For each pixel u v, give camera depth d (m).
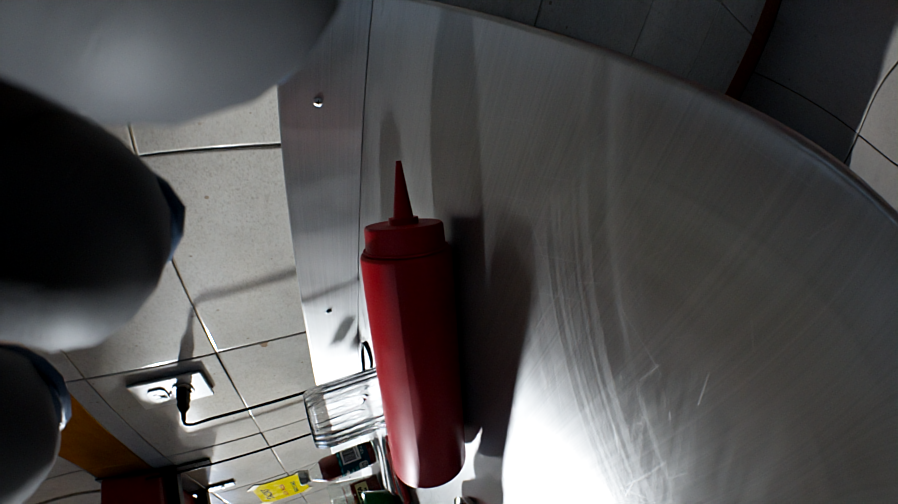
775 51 0.605
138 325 0.334
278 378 0.530
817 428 0.055
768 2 0.529
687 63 0.531
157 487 0.471
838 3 0.421
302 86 0.270
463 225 0.182
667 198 0.085
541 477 0.154
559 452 0.140
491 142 0.148
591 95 0.100
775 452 0.064
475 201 0.168
